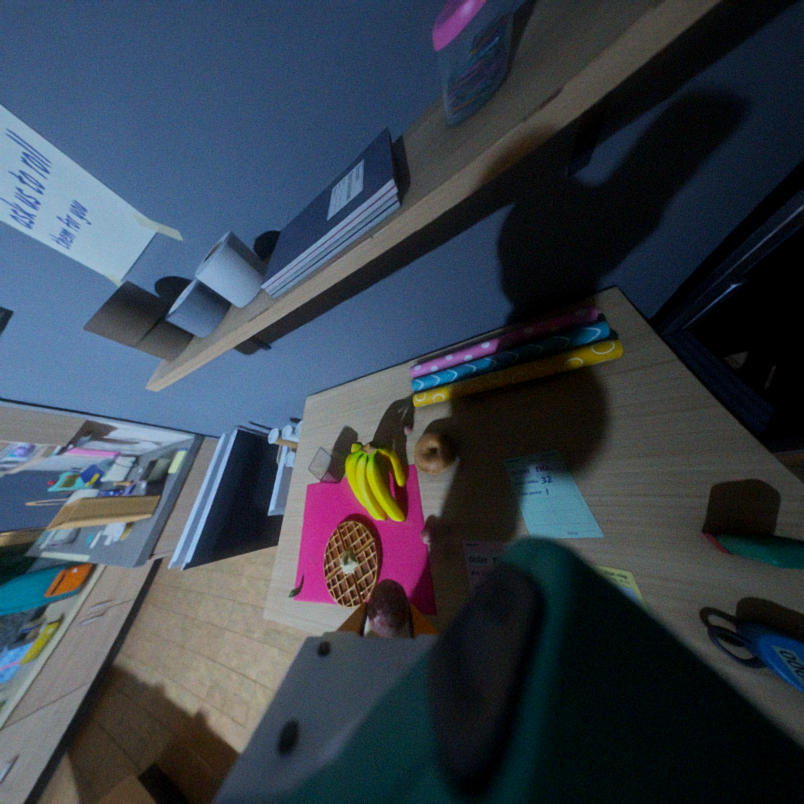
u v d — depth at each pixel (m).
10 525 2.219
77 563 2.112
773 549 0.243
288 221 0.354
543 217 0.362
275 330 0.567
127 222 0.359
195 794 1.364
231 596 1.813
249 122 0.271
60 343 0.608
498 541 0.390
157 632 2.077
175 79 0.252
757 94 0.287
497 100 0.183
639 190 0.344
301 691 0.081
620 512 0.334
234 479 1.039
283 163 0.298
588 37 0.151
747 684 0.257
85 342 0.603
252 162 0.298
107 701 2.023
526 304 0.517
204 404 0.963
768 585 0.270
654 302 0.535
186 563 0.857
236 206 0.338
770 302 0.414
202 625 1.842
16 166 0.318
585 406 0.406
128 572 2.294
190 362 0.384
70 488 1.861
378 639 0.106
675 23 0.136
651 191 0.347
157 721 1.688
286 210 0.342
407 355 0.681
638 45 0.139
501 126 0.166
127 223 0.360
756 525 0.285
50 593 1.971
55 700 1.963
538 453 0.412
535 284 0.470
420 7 0.221
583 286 0.482
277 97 0.257
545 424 0.426
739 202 0.375
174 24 0.230
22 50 0.252
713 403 0.337
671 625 0.284
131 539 1.133
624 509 0.334
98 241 0.385
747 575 0.276
